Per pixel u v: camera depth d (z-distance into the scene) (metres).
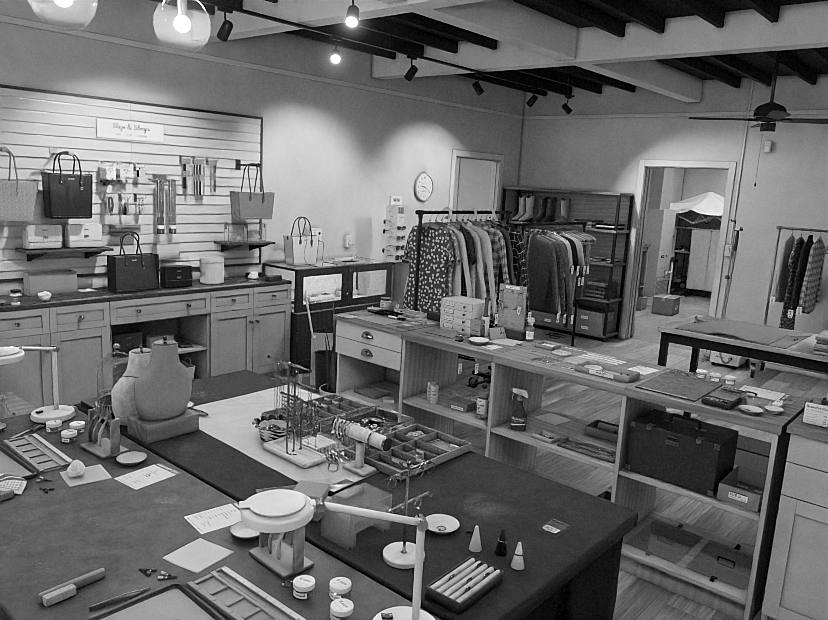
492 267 5.070
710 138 7.504
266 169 6.108
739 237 7.416
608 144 8.274
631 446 3.177
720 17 4.625
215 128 5.644
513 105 8.785
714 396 2.967
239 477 1.998
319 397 2.658
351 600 1.446
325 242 6.770
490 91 8.375
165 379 2.226
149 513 1.762
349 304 6.457
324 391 4.873
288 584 1.490
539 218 8.702
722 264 7.561
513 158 8.980
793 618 2.786
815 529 2.705
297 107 6.251
